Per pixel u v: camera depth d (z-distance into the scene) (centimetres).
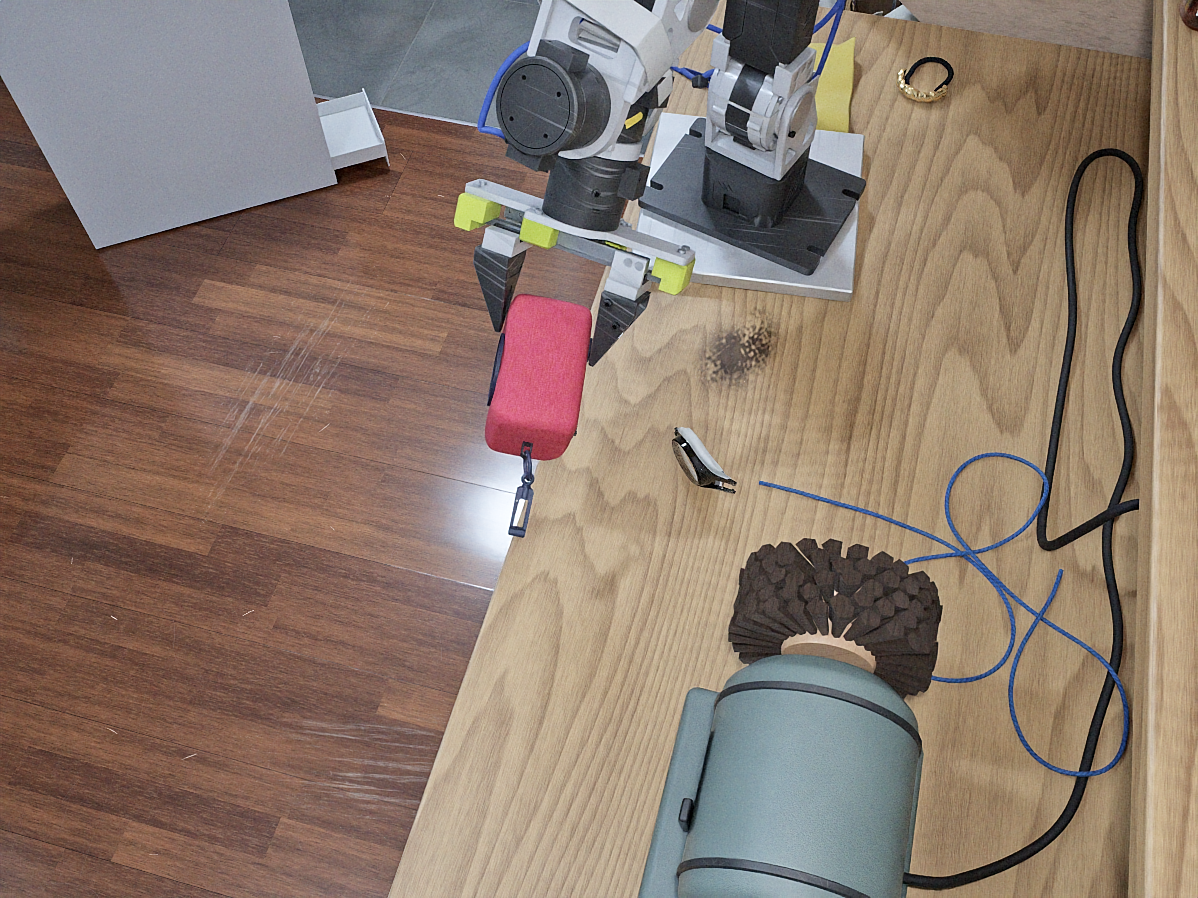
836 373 102.4
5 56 189.7
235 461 202.0
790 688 67.7
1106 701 85.5
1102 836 81.2
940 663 88.0
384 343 215.2
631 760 84.4
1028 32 128.1
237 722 177.3
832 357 103.3
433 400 208.3
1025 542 93.3
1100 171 114.8
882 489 96.1
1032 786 83.1
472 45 258.6
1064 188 113.7
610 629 89.9
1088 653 88.3
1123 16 123.6
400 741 175.4
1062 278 107.7
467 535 193.7
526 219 78.9
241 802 170.9
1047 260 108.9
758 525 94.5
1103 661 86.9
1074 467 97.0
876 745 66.3
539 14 72.2
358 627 185.3
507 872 80.4
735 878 62.8
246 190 229.2
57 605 188.0
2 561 192.4
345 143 237.3
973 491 95.9
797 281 105.9
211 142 217.3
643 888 77.1
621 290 79.0
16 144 244.1
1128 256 109.0
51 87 196.9
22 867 166.4
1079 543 93.2
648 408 100.7
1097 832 81.3
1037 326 104.8
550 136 69.5
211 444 203.9
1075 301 105.0
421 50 258.0
